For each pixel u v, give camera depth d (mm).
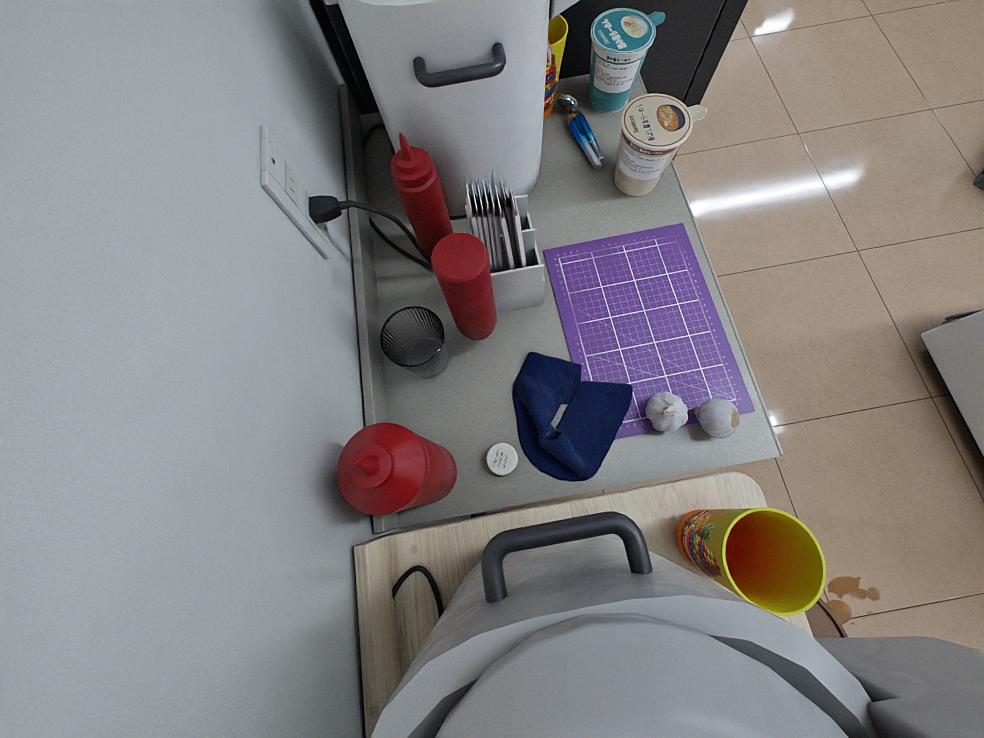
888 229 1593
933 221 1594
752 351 1477
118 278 199
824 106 1782
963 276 1522
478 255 379
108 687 161
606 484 514
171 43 271
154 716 177
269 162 364
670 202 630
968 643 1191
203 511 225
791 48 1888
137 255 213
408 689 162
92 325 182
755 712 123
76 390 170
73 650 152
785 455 1367
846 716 149
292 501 313
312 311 410
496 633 166
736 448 519
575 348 566
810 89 1813
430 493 406
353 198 588
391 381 567
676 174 645
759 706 126
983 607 1215
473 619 194
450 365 570
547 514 460
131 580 178
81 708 151
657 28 701
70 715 147
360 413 491
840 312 1504
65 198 180
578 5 645
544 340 574
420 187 472
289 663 274
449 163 526
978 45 1840
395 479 334
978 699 143
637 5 661
